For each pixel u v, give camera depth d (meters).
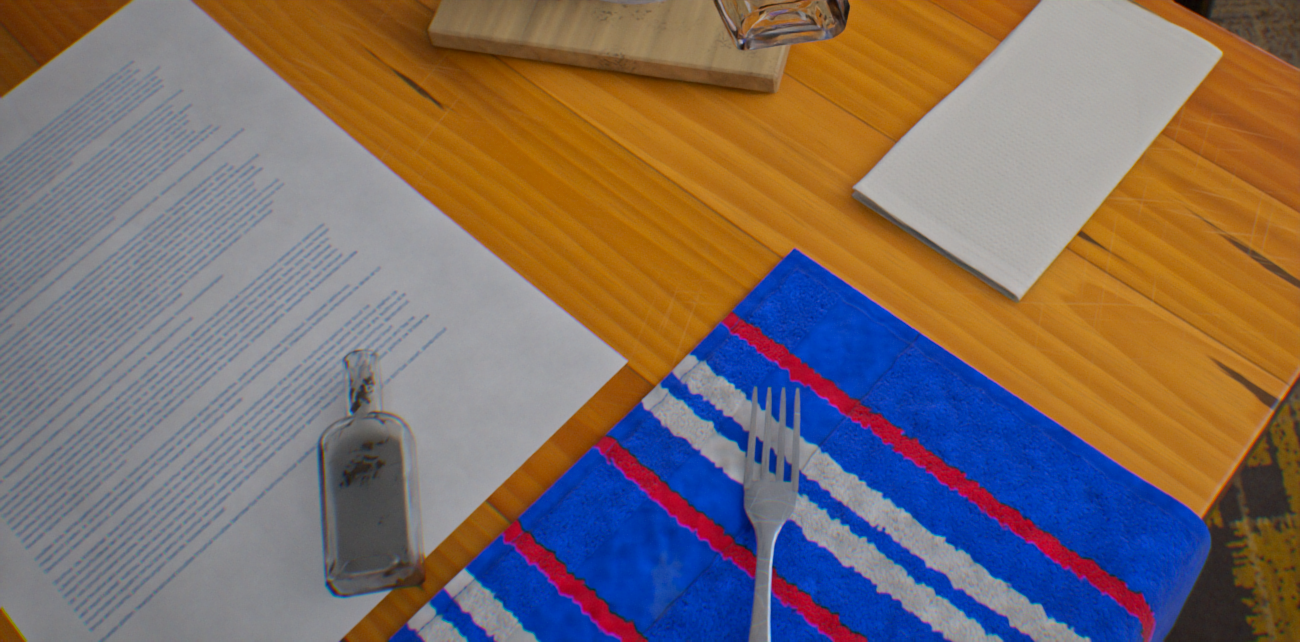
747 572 0.608
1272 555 1.353
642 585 0.605
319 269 0.719
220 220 0.739
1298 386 1.477
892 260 0.720
